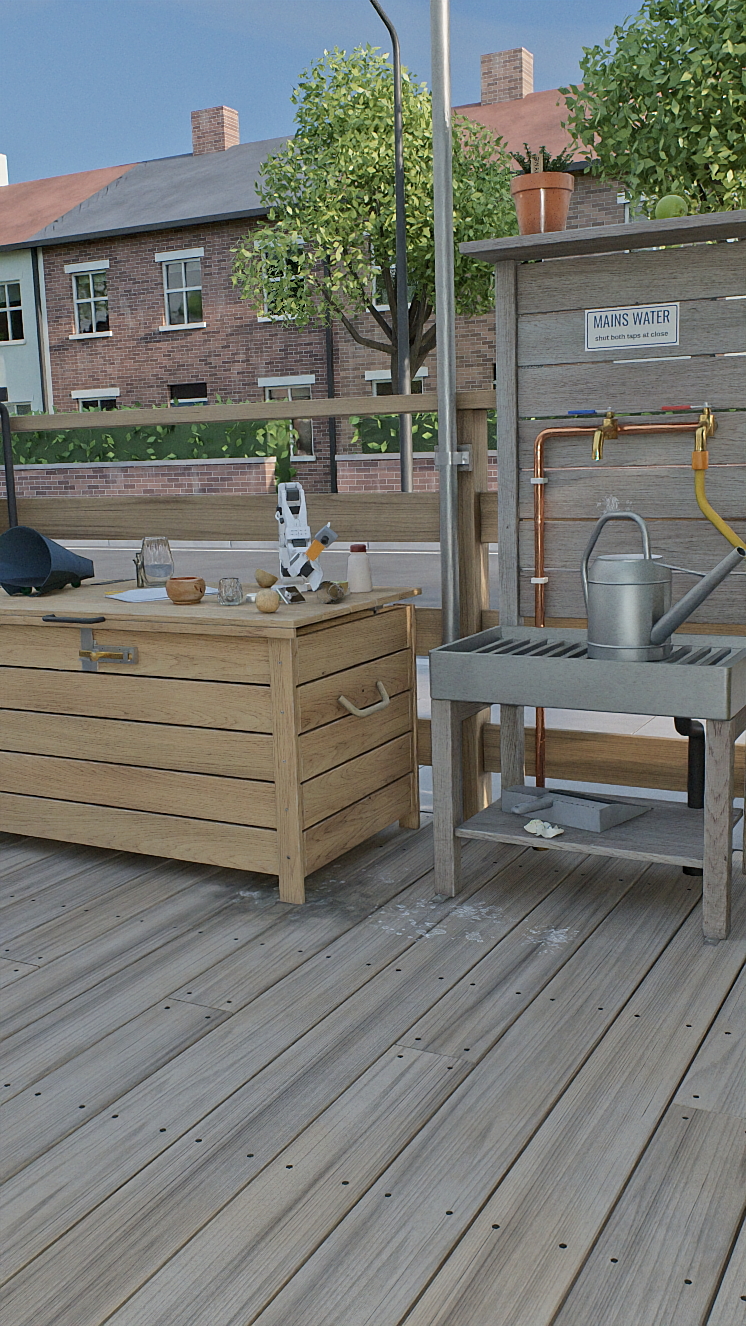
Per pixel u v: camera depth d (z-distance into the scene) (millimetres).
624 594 2358
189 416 3152
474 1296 1339
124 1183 1577
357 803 2727
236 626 2464
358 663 2695
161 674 2612
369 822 2783
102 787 2746
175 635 2577
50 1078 1843
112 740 2709
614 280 2553
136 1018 2033
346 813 2683
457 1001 2060
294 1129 1683
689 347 2504
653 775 2783
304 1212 1497
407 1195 1525
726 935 2279
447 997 2076
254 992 2117
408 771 2950
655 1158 1587
